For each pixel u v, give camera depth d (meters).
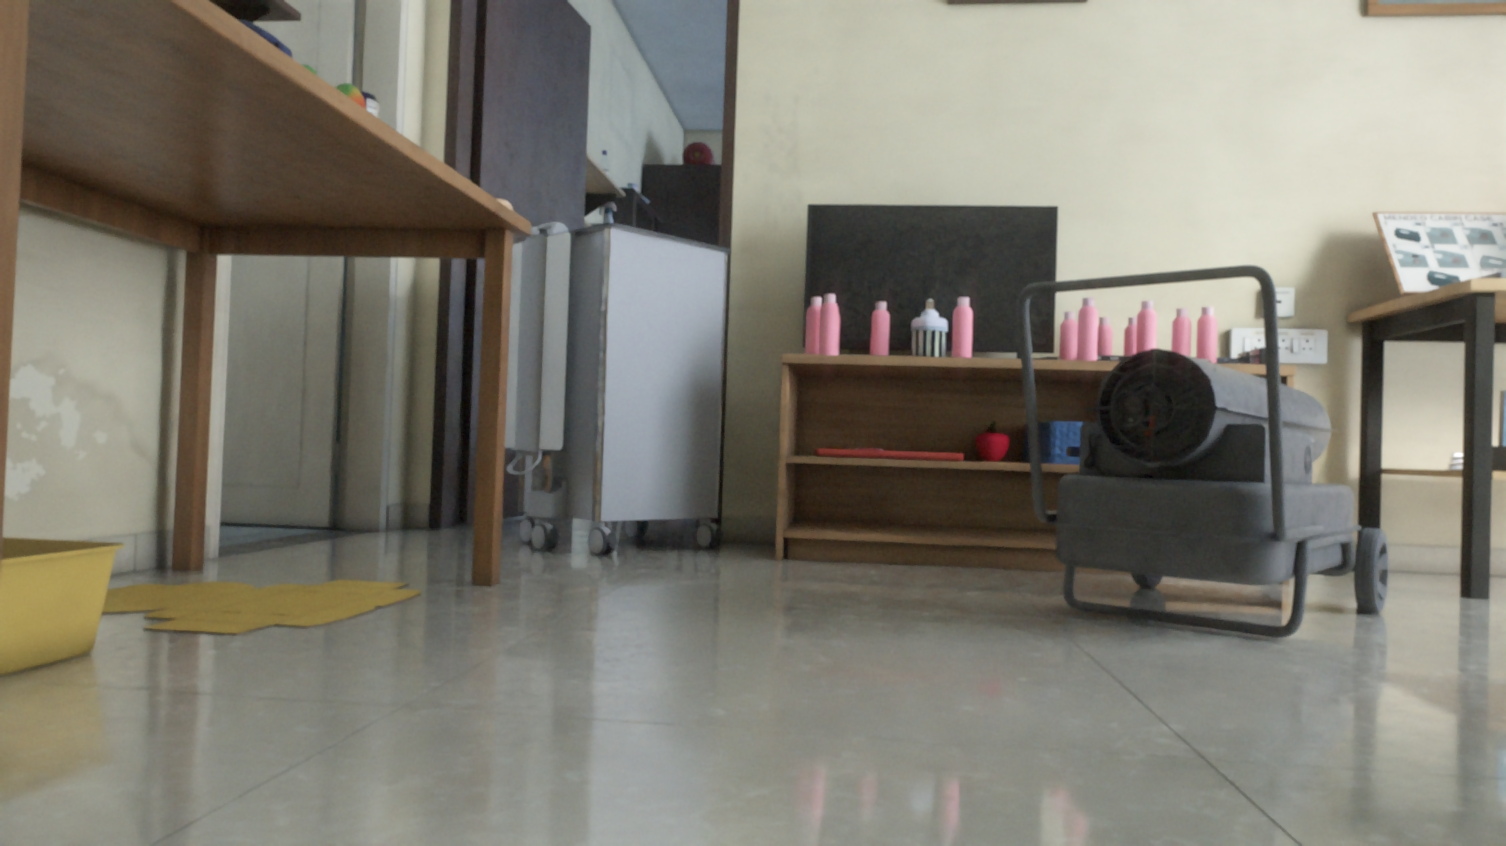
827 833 0.769
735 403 3.139
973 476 3.026
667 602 1.876
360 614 1.638
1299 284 2.962
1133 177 3.022
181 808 0.775
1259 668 1.451
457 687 1.182
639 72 6.285
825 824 0.788
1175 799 0.874
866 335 2.948
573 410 2.723
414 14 3.199
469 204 1.821
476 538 2.008
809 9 3.144
